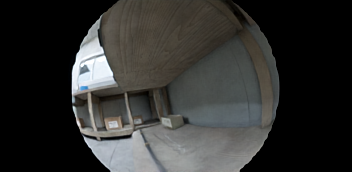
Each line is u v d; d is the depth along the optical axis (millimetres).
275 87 136
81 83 987
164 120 895
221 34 305
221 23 227
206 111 649
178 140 498
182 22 227
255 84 287
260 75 213
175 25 238
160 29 243
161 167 222
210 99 603
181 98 956
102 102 1314
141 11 140
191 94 796
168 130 775
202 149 314
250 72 308
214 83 555
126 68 437
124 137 1085
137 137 654
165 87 1309
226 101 480
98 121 1136
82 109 894
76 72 811
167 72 699
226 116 481
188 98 844
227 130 404
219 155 217
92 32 910
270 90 159
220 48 455
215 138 376
